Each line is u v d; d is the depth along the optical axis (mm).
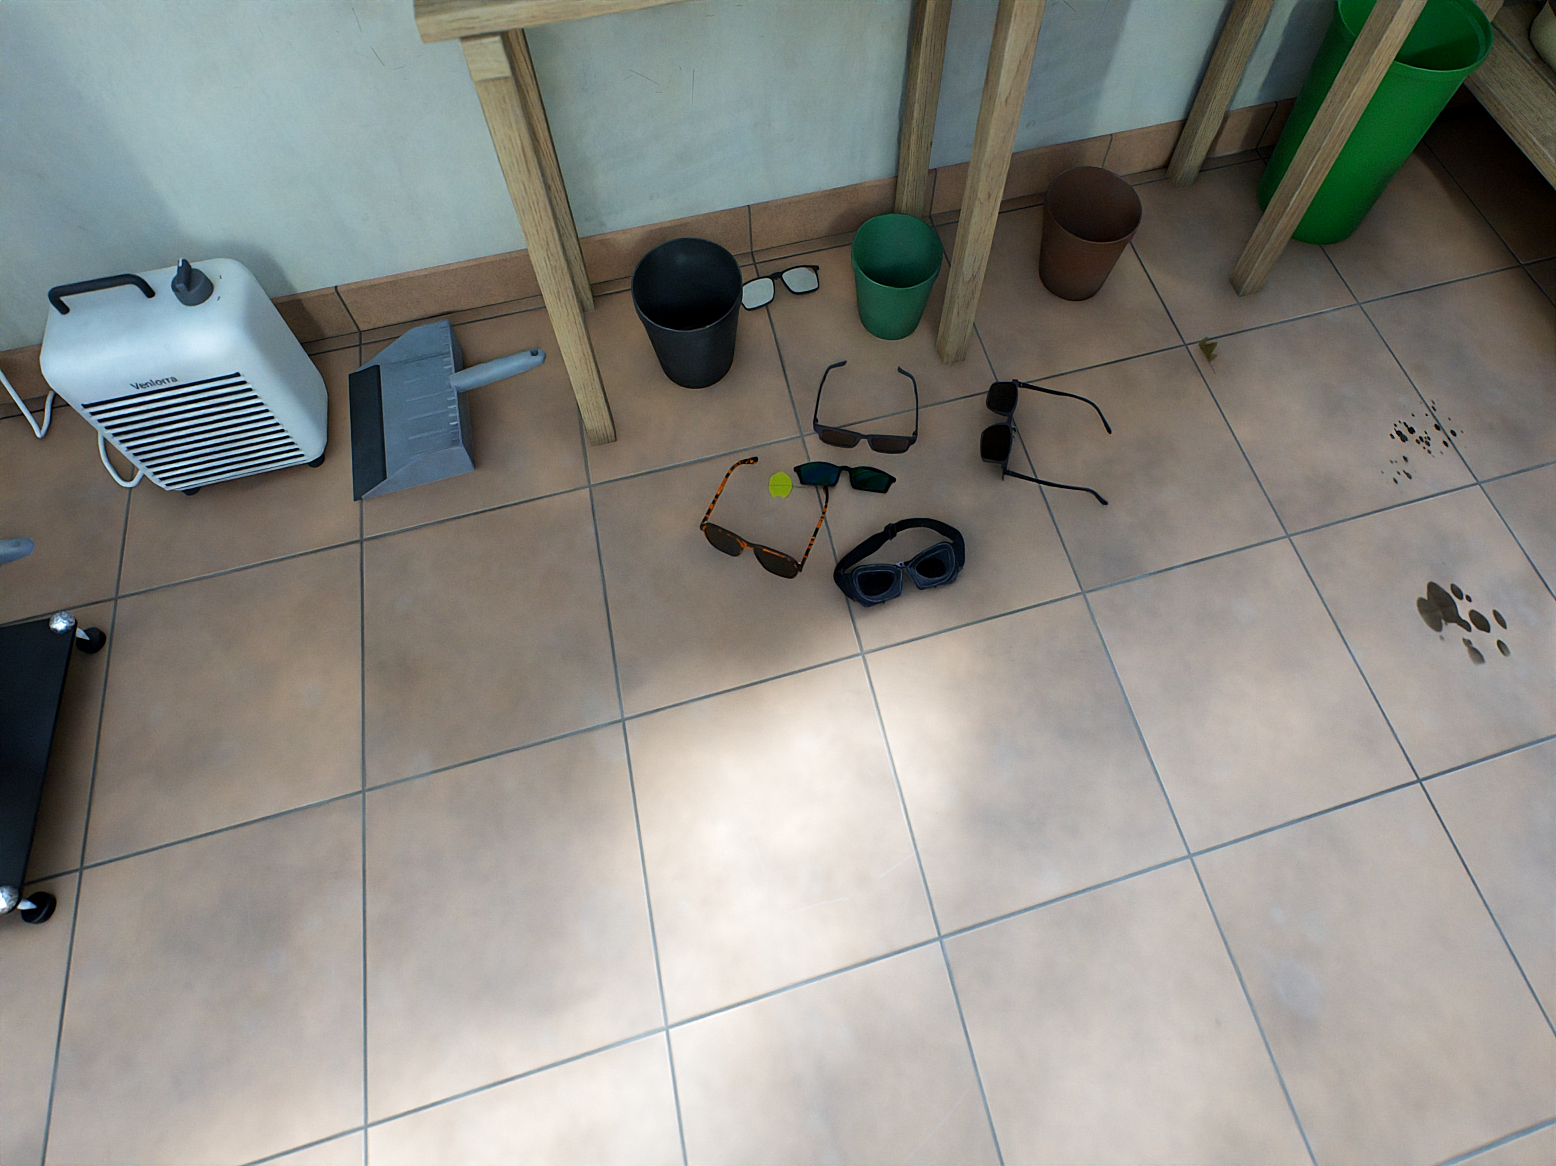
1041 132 1234
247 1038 807
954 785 919
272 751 925
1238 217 1299
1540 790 925
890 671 974
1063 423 1128
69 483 1067
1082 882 877
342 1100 786
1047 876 879
